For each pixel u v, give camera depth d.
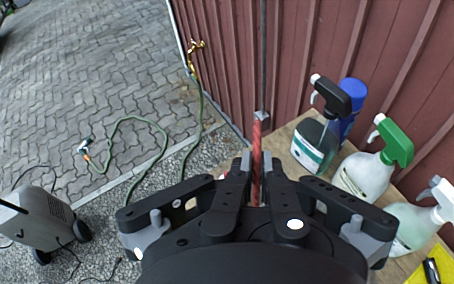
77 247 1.391
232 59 1.231
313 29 0.627
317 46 0.663
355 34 0.506
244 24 0.948
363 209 0.100
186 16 1.446
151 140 1.822
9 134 2.068
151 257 0.080
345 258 0.075
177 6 1.504
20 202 1.012
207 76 1.709
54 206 1.256
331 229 0.113
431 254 0.459
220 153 1.700
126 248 0.104
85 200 1.583
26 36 3.409
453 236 0.481
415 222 0.407
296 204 0.100
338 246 0.081
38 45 3.084
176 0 1.469
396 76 0.479
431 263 0.422
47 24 3.500
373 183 0.439
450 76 0.359
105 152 1.804
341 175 0.534
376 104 0.574
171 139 1.808
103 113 2.047
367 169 0.443
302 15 0.646
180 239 0.089
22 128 2.087
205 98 2.007
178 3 1.490
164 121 1.915
